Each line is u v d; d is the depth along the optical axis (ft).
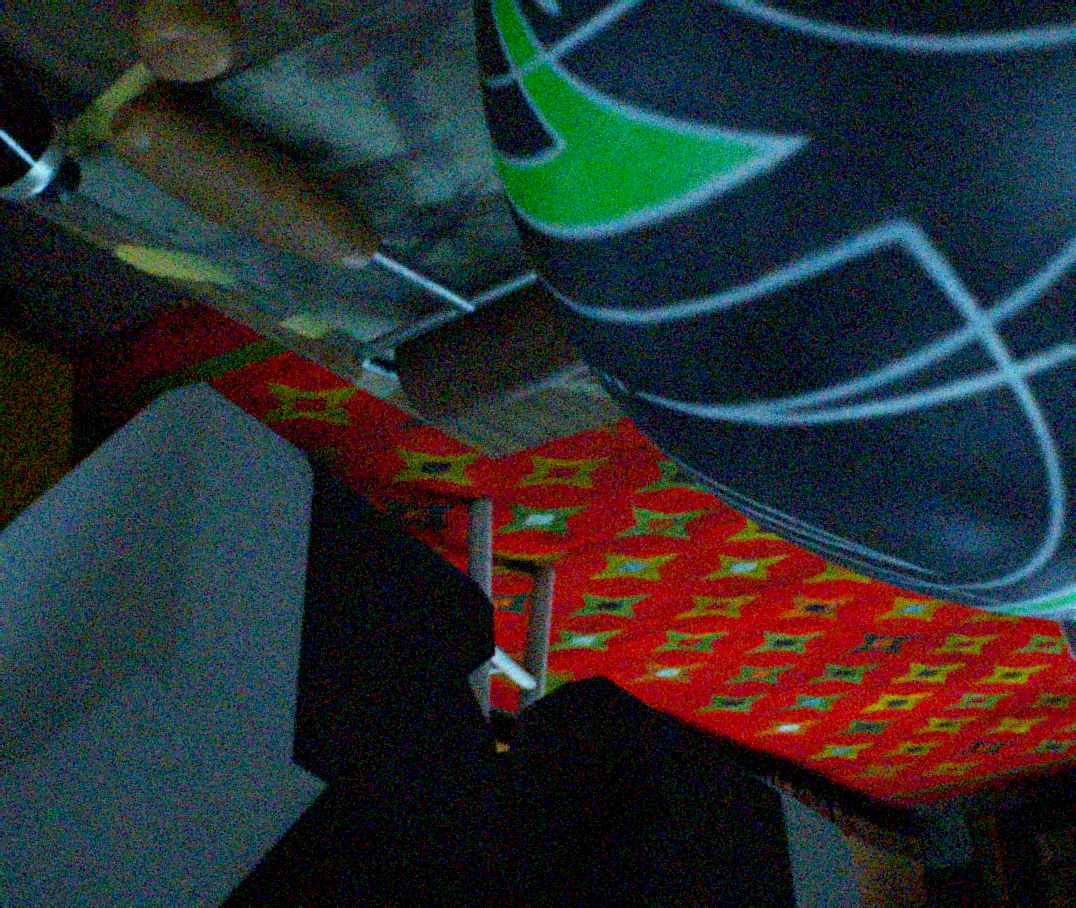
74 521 0.263
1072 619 1.308
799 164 1.064
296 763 0.226
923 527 1.194
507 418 2.987
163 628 0.227
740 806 0.293
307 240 2.225
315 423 8.844
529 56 1.241
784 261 1.098
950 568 1.237
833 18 1.028
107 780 0.198
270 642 0.233
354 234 2.257
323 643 0.241
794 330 1.120
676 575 10.908
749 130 1.080
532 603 10.572
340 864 0.238
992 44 0.981
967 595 1.290
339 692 0.238
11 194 2.113
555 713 0.300
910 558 1.247
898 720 13.901
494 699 12.664
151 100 2.078
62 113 2.183
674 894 0.267
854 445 1.156
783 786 14.199
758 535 10.475
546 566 10.627
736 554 10.697
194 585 0.229
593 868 0.275
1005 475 1.112
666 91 1.118
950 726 14.175
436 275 2.386
